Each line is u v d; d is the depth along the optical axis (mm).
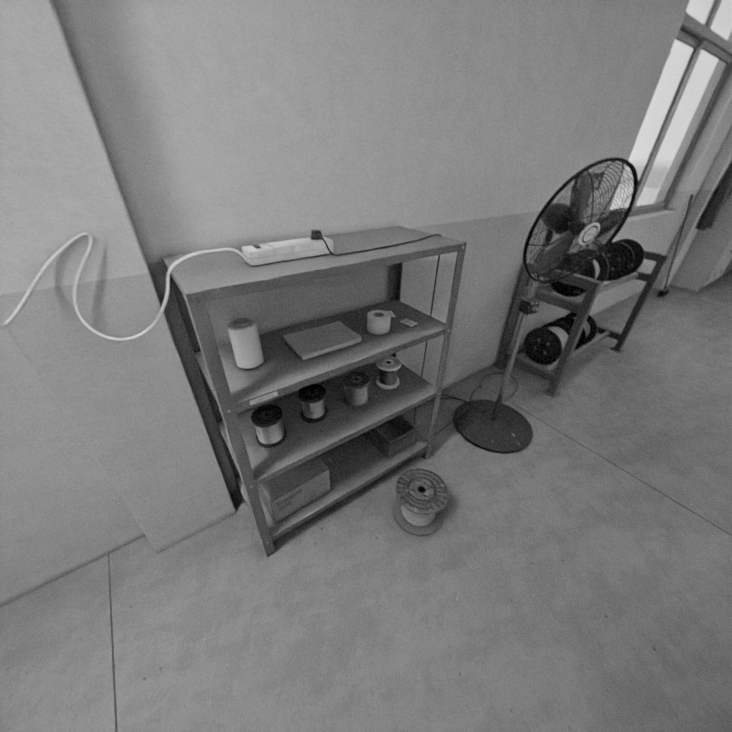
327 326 1389
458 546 1488
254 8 913
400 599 1308
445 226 1720
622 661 1156
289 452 1295
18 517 1158
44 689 1077
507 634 1217
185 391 1181
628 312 3761
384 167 1363
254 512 1251
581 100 1891
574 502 1685
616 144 2325
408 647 1181
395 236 1324
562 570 1408
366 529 1549
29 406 1029
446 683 1102
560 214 1355
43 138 724
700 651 1182
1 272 780
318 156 1191
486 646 1186
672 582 1374
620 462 1910
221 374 909
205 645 1178
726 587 1360
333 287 1487
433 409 1692
